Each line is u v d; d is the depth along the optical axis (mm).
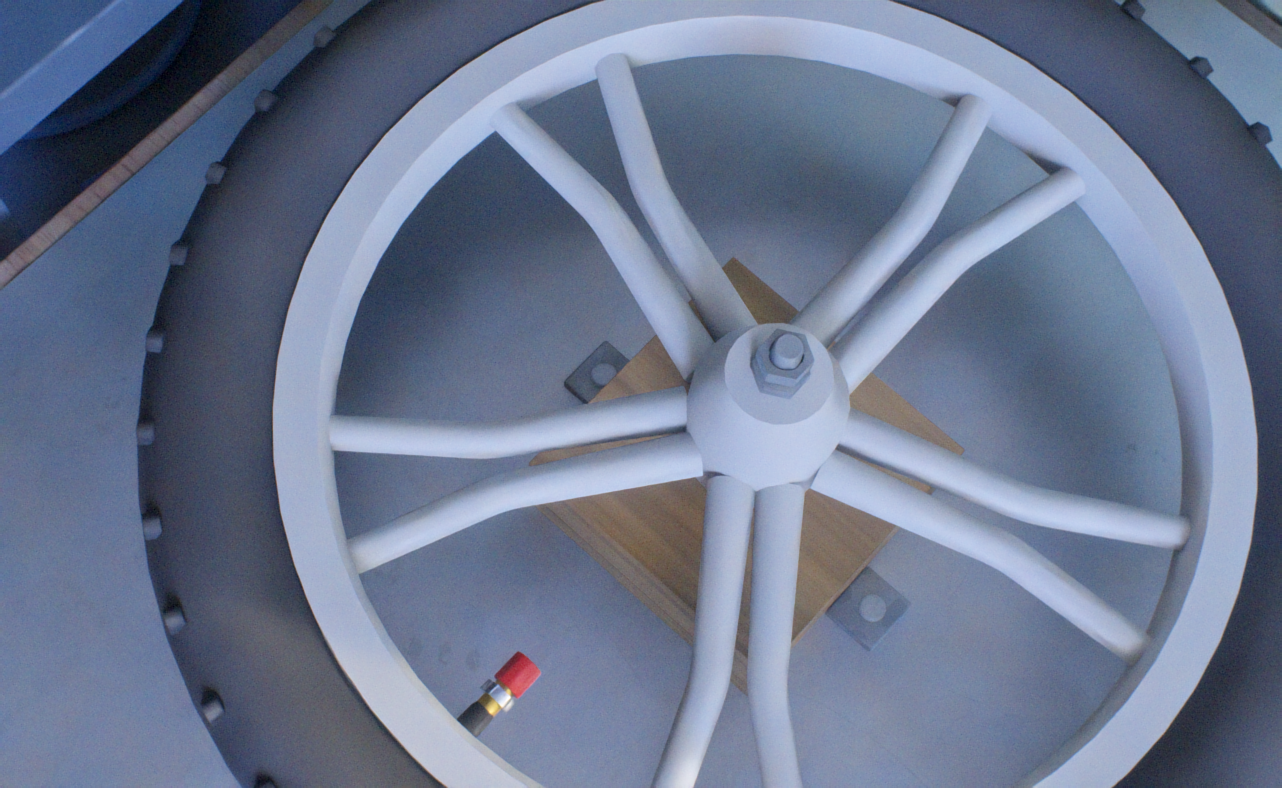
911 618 697
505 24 649
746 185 753
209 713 565
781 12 657
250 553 580
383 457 709
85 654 680
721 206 749
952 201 754
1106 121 650
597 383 713
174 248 613
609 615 693
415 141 635
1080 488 717
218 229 613
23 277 726
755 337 583
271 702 563
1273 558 597
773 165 756
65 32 705
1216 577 597
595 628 691
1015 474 718
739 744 679
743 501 605
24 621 683
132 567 691
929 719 686
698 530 653
